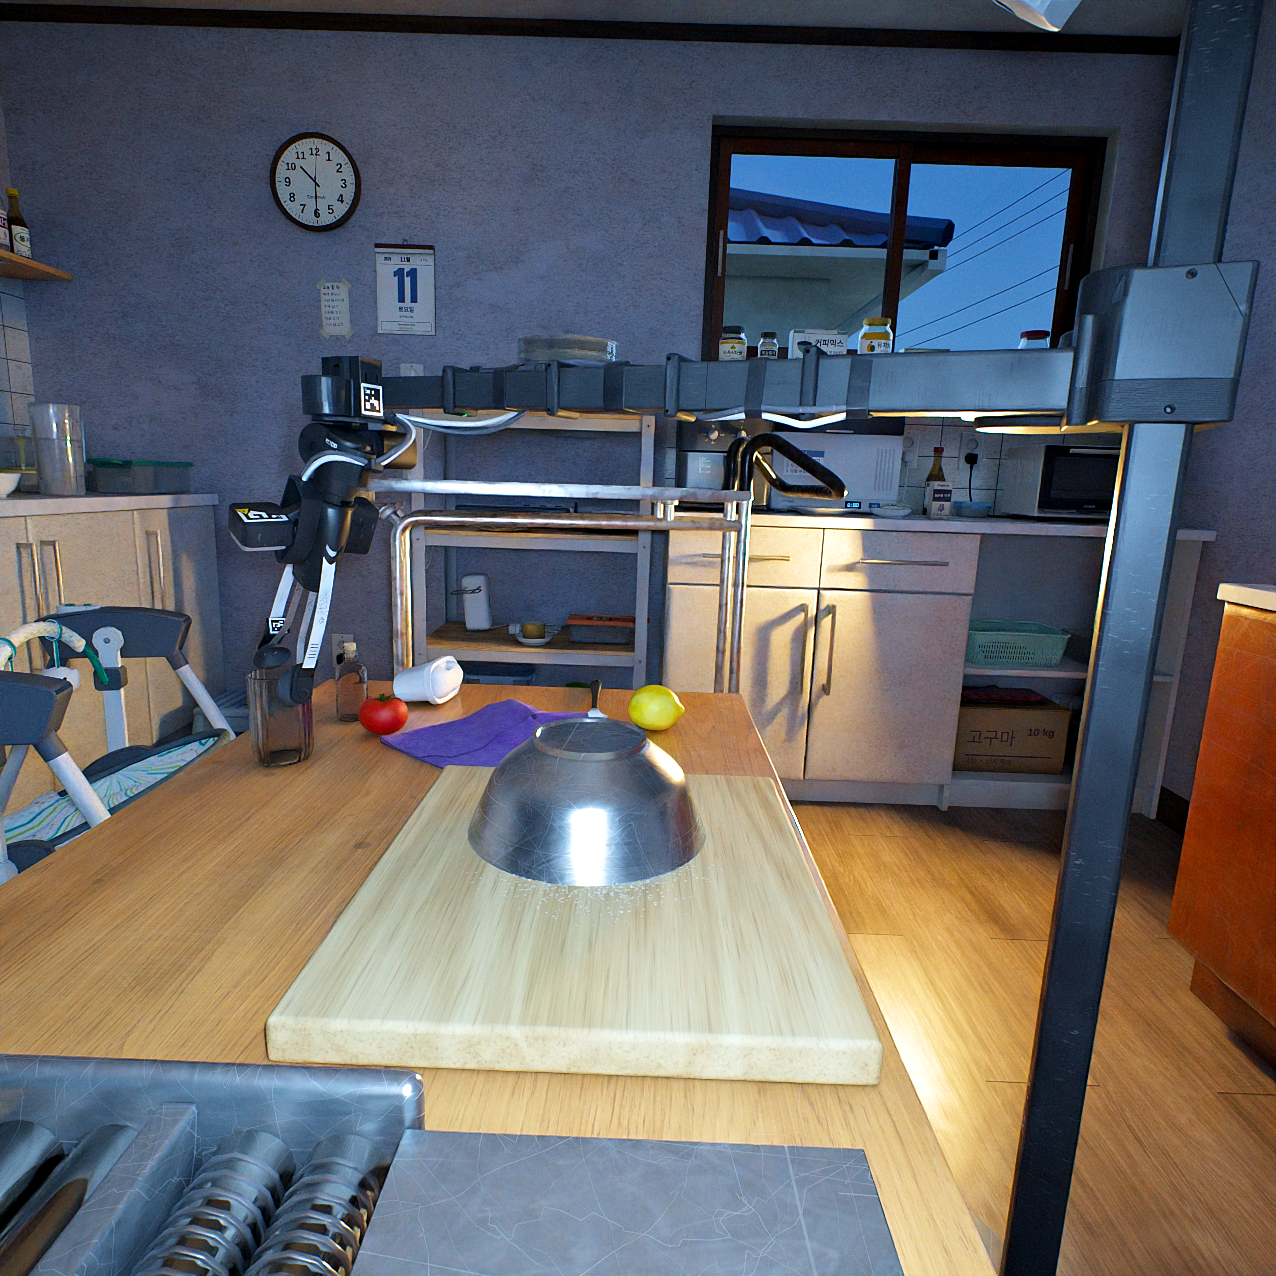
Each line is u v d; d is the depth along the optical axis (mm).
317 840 708
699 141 2463
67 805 1565
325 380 774
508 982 474
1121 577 561
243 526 745
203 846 689
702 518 1815
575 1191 231
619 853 598
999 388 603
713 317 2636
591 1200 228
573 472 2661
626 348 2583
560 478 2666
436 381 820
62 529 1991
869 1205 230
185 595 2537
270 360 2608
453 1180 233
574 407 756
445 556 2695
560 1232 218
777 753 2342
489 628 2641
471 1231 218
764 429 2246
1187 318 507
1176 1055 1376
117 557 2203
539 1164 240
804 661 2245
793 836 684
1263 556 2011
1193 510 2274
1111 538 567
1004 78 2417
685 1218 224
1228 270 495
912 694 2301
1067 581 2694
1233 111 496
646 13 2313
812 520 2186
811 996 471
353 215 2519
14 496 1983
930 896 1885
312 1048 437
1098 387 544
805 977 489
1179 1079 1319
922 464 2637
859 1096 432
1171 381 516
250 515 761
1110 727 579
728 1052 434
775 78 2426
